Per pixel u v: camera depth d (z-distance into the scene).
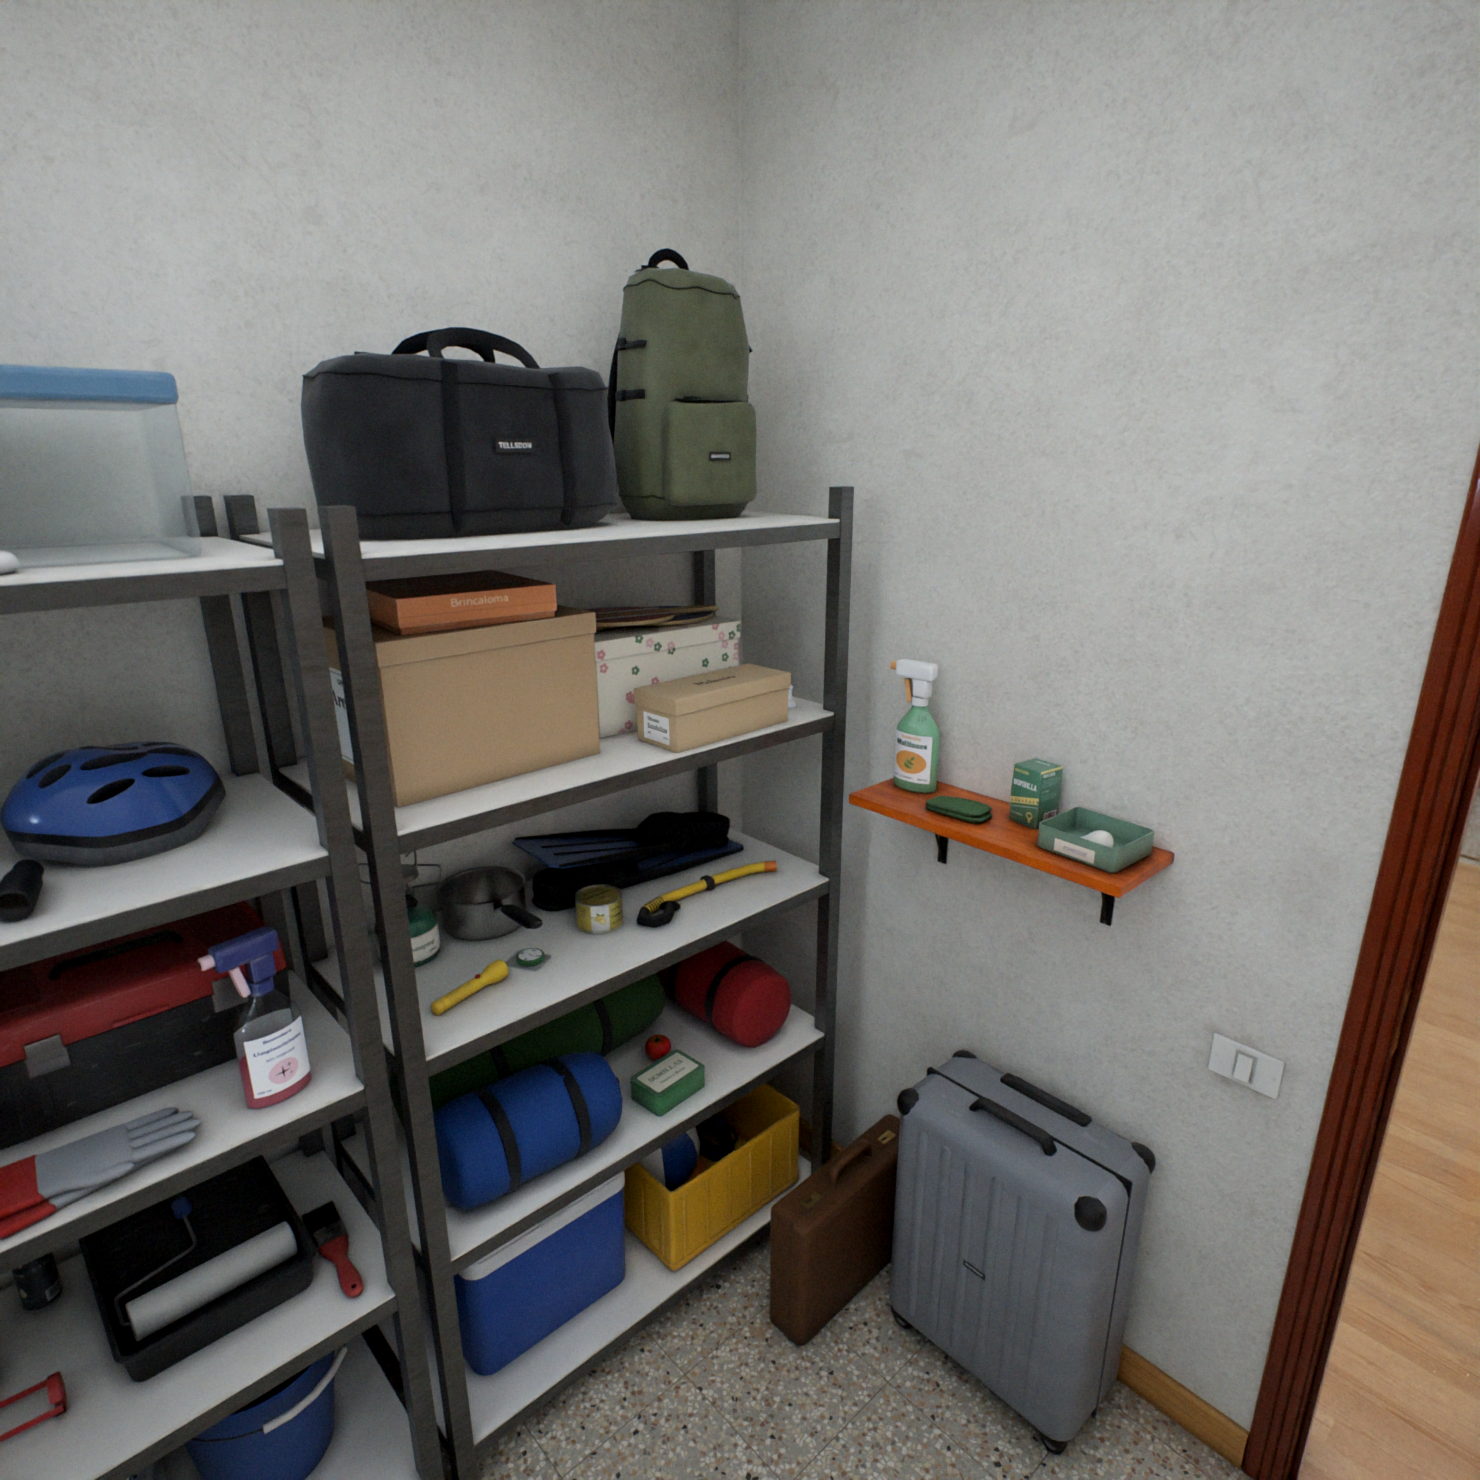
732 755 1.742
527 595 1.486
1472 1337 2.034
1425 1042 3.035
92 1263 1.486
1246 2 1.284
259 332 1.466
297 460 1.544
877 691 2.035
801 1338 1.996
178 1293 1.438
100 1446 1.275
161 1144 1.224
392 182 1.547
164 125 1.329
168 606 1.466
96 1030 1.290
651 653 1.776
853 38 1.740
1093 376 1.544
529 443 1.446
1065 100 1.485
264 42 1.387
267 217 1.438
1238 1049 1.599
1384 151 1.209
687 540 1.552
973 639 1.825
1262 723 1.465
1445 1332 2.045
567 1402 1.892
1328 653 1.377
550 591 1.510
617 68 1.768
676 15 1.825
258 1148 1.285
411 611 1.376
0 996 1.280
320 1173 1.748
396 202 1.558
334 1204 1.655
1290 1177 1.589
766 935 2.509
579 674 1.590
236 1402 1.352
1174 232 1.409
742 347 1.742
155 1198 1.206
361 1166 1.765
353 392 1.292
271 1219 1.605
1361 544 1.318
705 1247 2.094
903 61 1.675
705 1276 2.059
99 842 1.202
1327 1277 1.569
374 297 1.568
